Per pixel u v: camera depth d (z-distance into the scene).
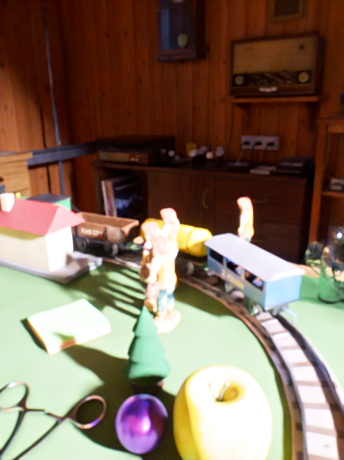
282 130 2.339
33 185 2.944
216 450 0.266
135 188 2.836
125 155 2.459
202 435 0.269
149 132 2.814
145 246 0.508
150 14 2.567
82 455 0.317
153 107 2.742
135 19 2.632
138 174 2.942
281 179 1.984
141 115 2.809
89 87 2.976
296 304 0.542
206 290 0.580
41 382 0.401
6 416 0.359
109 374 0.411
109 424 0.347
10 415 0.360
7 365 0.429
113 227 0.675
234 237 0.565
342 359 0.426
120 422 0.308
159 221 0.649
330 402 0.361
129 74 2.769
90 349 0.453
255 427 0.272
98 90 2.941
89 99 3.007
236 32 2.323
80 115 3.094
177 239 0.608
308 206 2.099
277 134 2.360
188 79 2.555
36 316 0.505
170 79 2.619
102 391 0.387
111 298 0.570
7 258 0.686
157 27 2.426
